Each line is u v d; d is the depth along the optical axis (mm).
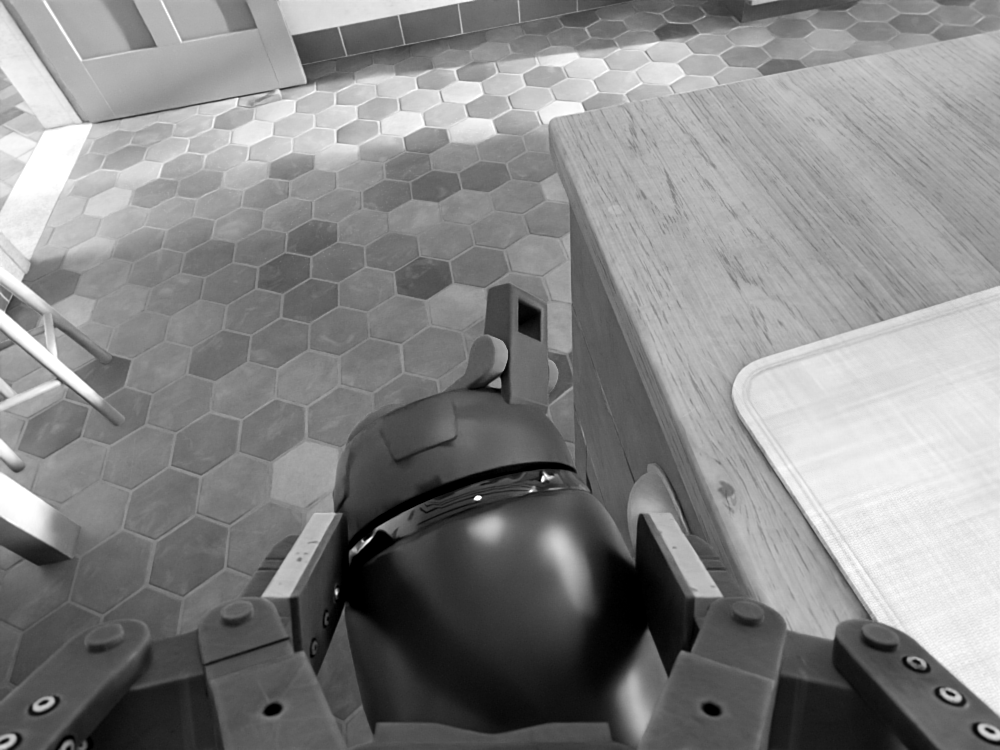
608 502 639
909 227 368
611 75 2317
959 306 323
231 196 2102
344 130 2285
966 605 235
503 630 123
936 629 232
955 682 89
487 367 157
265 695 79
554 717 118
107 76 2398
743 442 293
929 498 262
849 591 247
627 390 449
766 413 296
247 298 1774
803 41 2315
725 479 282
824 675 97
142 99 2481
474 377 159
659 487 388
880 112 442
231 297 1784
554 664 121
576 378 687
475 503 138
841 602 245
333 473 1382
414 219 1913
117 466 1459
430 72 2489
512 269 1726
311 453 1421
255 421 1497
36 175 2332
